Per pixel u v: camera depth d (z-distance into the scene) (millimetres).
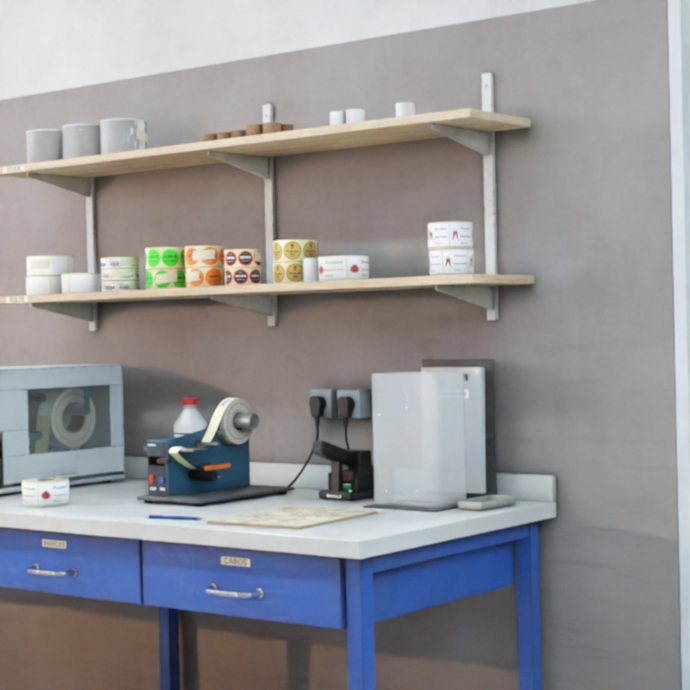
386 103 3831
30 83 4632
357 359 3904
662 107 3377
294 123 4012
